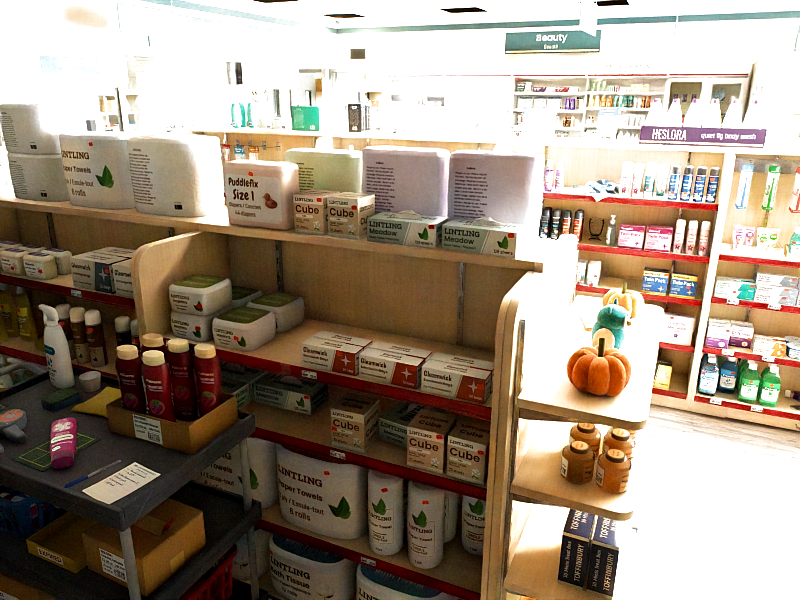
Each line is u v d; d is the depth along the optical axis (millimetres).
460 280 1949
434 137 3971
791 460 3184
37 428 1790
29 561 1711
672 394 3653
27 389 2022
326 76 9929
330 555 2056
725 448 3288
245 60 7886
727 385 3606
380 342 1846
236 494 1961
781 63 7482
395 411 1952
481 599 1742
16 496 1913
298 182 2089
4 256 2419
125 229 2528
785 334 3565
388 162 1996
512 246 1743
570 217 3640
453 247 1825
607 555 1603
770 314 3569
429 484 1760
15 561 1677
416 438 1760
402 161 1974
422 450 1763
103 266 2192
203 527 1752
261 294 2250
